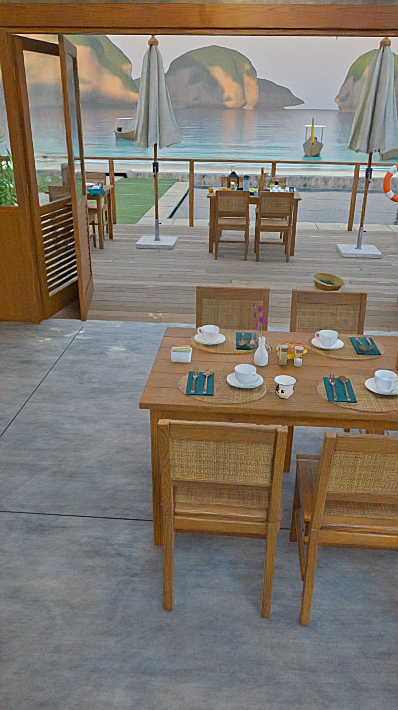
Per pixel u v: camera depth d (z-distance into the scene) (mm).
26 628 2046
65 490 2781
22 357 4231
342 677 1888
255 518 1971
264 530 1977
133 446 3148
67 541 2456
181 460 1840
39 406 3549
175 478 1887
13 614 2101
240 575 2292
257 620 2092
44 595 2185
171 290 5822
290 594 2207
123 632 2036
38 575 2277
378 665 1930
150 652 1964
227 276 6340
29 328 4779
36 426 3328
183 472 1871
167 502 1936
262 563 2354
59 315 5084
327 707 1792
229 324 3116
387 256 7303
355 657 1957
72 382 3862
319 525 1908
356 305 3024
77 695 1817
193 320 5015
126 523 2568
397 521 1949
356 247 7393
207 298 3080
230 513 1977
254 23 3795
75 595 2187
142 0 3796
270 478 1850
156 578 2271
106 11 3830
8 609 2122
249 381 2204
